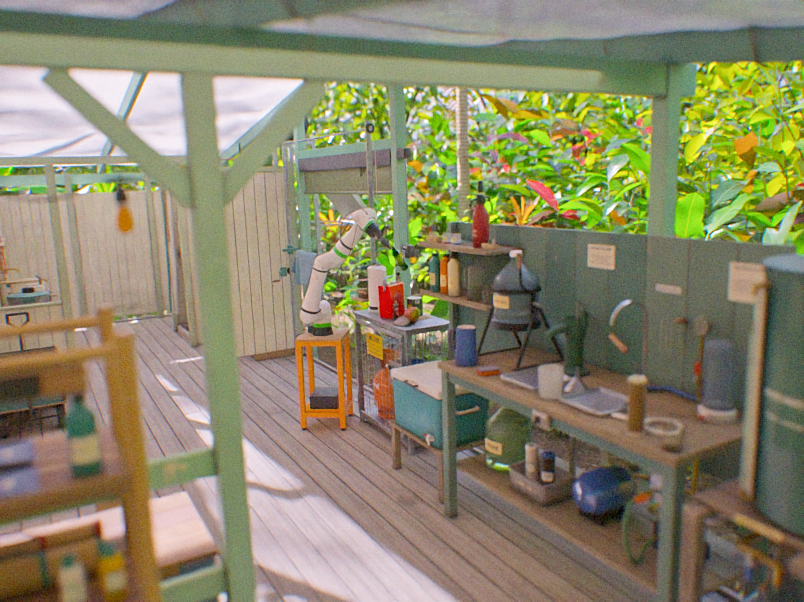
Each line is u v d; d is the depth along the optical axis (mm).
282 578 3162
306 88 2112
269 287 6902
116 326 9037
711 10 1732
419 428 3964
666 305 2951
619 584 3031
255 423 5237
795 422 1928
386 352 5063
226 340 2080
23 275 8597
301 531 3597
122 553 1884
